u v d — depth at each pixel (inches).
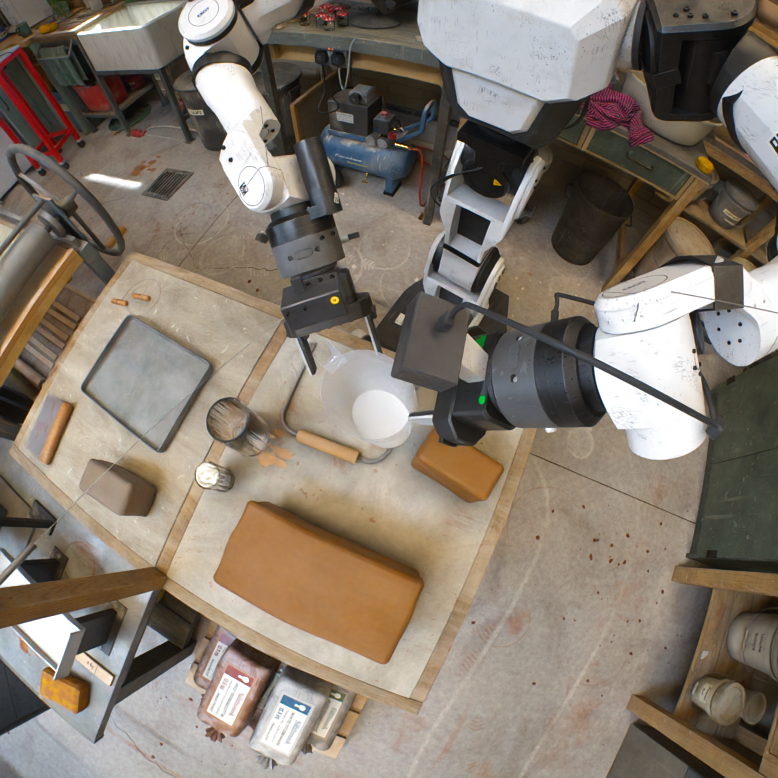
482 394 12.70
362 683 22.13
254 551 20.00
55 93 71.56
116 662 24.34
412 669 22.58
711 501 50.93
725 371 65.02
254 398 28.80
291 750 29.03
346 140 63.20
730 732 33.72
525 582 51.03
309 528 21.44
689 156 38.13
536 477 56.52
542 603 49.90
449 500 26.88
